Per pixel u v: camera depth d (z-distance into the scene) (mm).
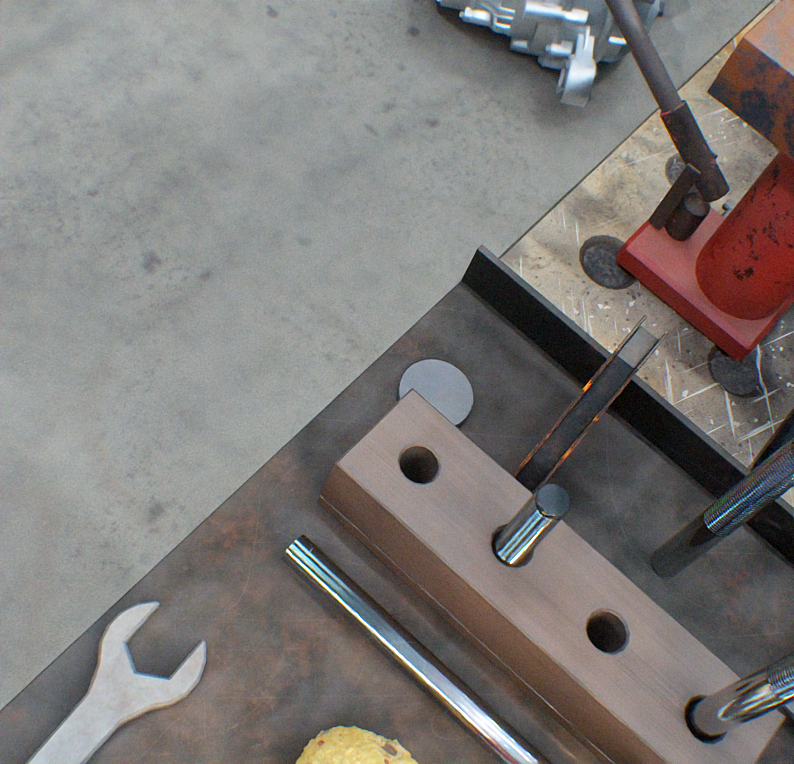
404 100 2027
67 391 1645
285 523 719
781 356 928
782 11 732
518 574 670
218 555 701
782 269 842
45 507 1563
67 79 1889
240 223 1837
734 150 1020
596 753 690
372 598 693
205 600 686
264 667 676
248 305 1773
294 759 657
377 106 2008
